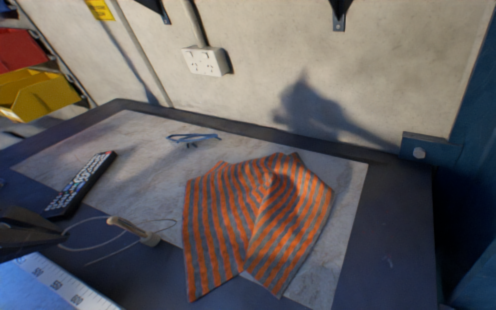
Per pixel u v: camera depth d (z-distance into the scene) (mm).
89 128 740
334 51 484
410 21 401
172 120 756
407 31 412
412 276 350
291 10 466
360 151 589
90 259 394
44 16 792
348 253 382
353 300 328
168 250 401
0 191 534
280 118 667
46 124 1295
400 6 393
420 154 516
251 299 335
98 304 288
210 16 545
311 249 389
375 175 520
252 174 496
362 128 579
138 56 735
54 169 586
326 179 516
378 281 347
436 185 582
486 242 419
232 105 710
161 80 766
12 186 546
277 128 698
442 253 676
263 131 682
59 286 307
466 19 370
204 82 694
